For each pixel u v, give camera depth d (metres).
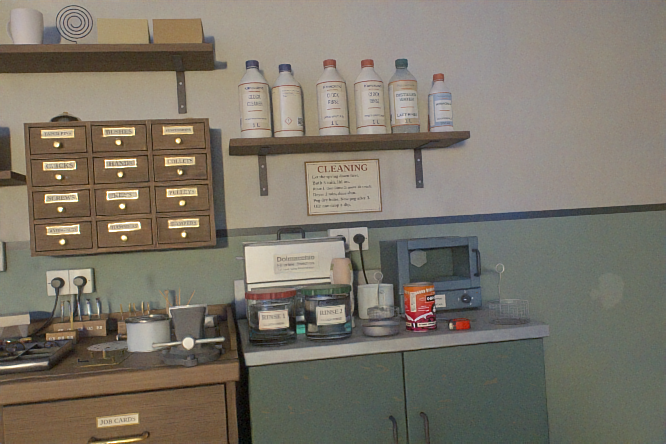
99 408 1.234
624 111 2.180
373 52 2.020
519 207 2.101
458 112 2.069
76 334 1.628
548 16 2.135
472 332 1.455
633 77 2.189
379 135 1.811
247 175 1.939
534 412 1.496
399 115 1.886
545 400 1.502
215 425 1.273
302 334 1.556
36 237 1.656
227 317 1.785
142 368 1.258
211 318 1.771
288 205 1.960
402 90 1.882
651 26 2.206
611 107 2.171
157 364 1.290
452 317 1.686
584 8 2.160
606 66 2.171
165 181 1.720
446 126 1.912
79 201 1.678
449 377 1.459
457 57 2.072
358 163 1.996
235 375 1.269
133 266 1.871
